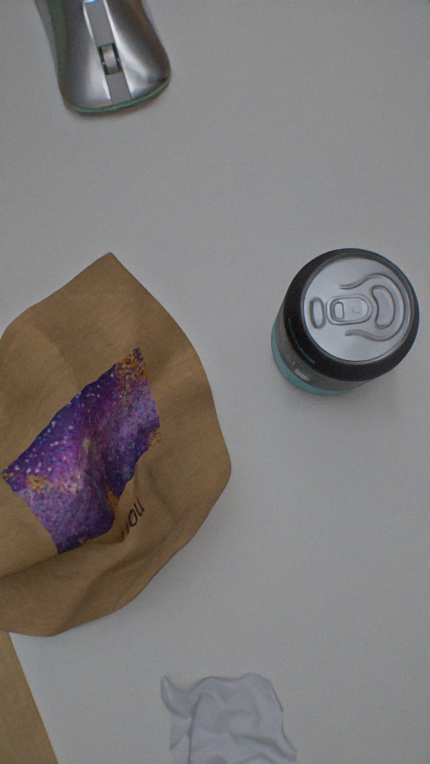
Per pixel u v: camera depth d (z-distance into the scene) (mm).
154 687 419
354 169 443
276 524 426
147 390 427
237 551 425
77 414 385
